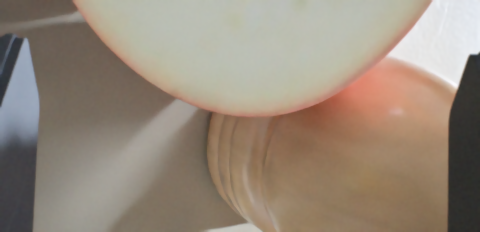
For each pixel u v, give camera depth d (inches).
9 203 3.32
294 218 5.90
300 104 5.25
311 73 5.22
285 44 5.08
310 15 5.09
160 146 6.64
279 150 5.98
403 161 5.28
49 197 6.16
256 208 6.62
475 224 3.44
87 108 6.11
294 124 5.92
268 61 5.07
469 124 3.55
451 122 3.82
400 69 5.95
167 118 6.59
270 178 6.07
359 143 5.48
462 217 3.61
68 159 6.15
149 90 6.40
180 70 4.87
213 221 7.27
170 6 4.73
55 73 5.86
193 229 7.15
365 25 5.26
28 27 5.62
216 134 6.70
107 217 6.55
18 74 3.38
